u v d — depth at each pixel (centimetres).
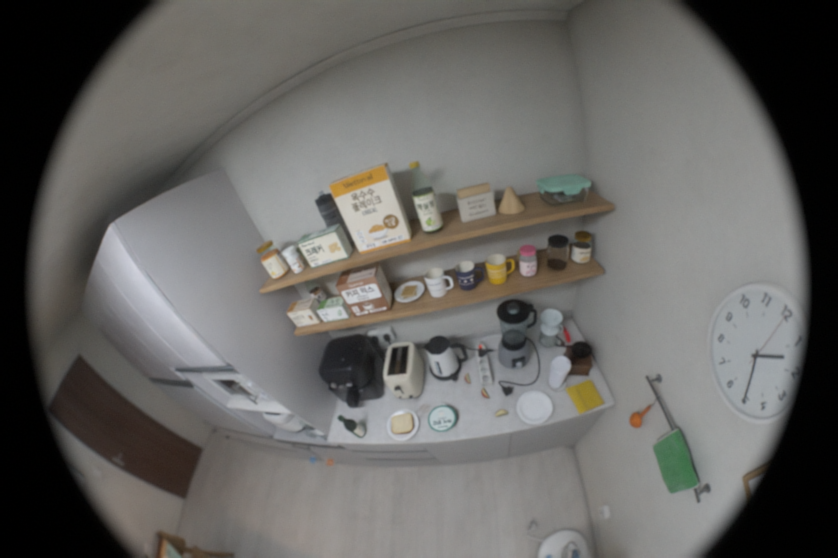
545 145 72.7
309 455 151.3
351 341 121.3
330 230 77.2
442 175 83.1
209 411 116.6
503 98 63.8
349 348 117.5
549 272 87.2
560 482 116.1
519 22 45.2
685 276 39.7
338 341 124.1
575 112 63.0
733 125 13.2
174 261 54.7
